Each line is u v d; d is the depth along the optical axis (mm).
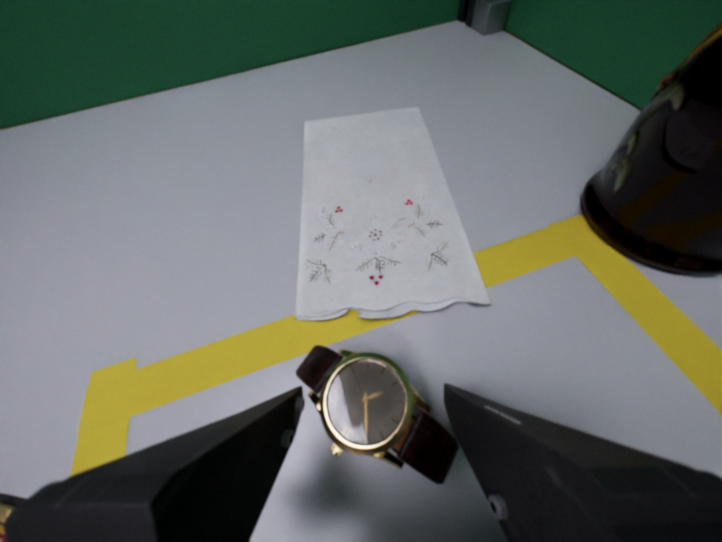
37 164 334
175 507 56
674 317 176
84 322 211
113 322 209
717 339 167
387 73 381
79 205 286
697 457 139
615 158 195
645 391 156
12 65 345
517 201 238
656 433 145
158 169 308
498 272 203
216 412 169
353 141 288
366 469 148
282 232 242
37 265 247
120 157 327
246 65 419
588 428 149
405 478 144
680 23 244
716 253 172
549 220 225
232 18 373
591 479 53
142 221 265
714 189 146
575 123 288
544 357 170
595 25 306
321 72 399
